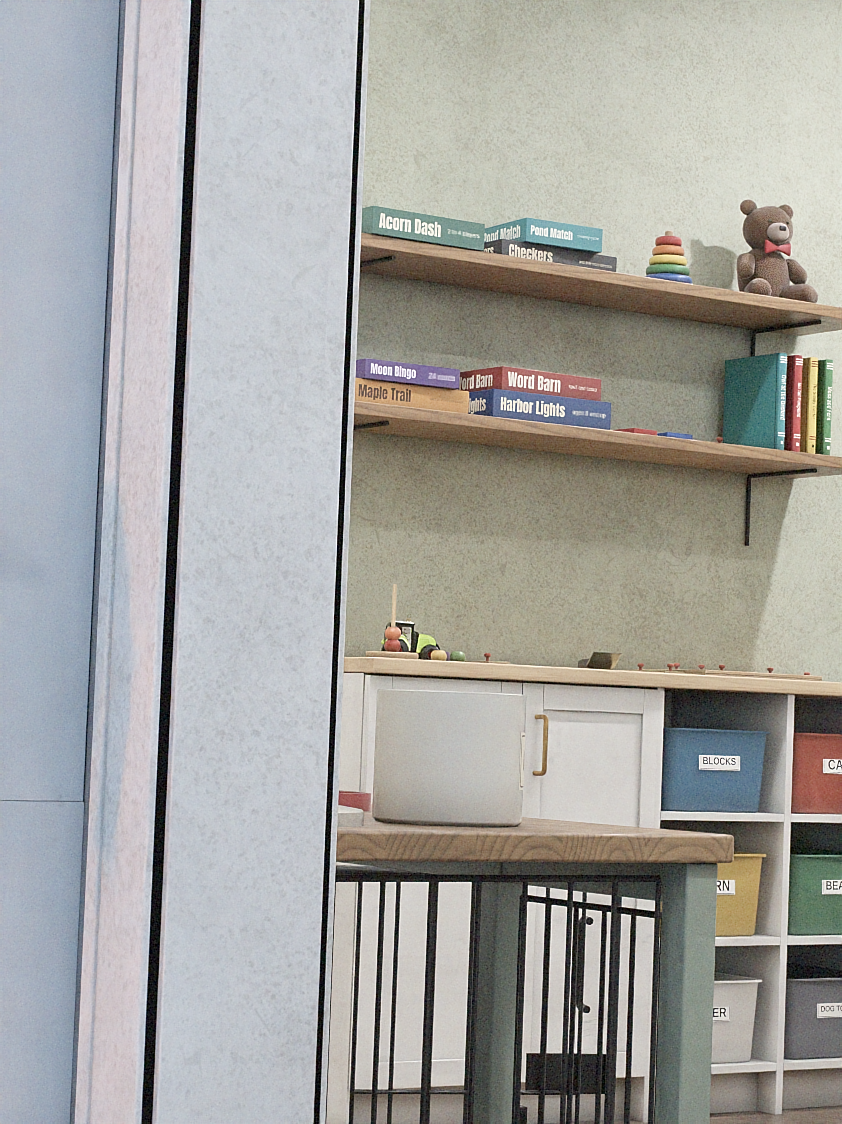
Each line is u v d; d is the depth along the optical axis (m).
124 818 2.223
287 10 2.267
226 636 2.218
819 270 6.279
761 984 5.650
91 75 2.347
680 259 5.819
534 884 2.882
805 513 6.234
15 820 2.288
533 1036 5.265
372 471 5.586
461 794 2.625
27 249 2.309
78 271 2.335
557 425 5.516
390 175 5.631
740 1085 5.616
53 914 2.305
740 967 5.709
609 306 5.904
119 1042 2.205
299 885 2.249
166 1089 2.176
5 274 2.297
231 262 2.230
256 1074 2.222
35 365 2.310
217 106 2.227
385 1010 5.079
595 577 5.895
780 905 5.616
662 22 6.042
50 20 2.327
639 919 5.407
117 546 2.266
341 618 2.289
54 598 2.314
